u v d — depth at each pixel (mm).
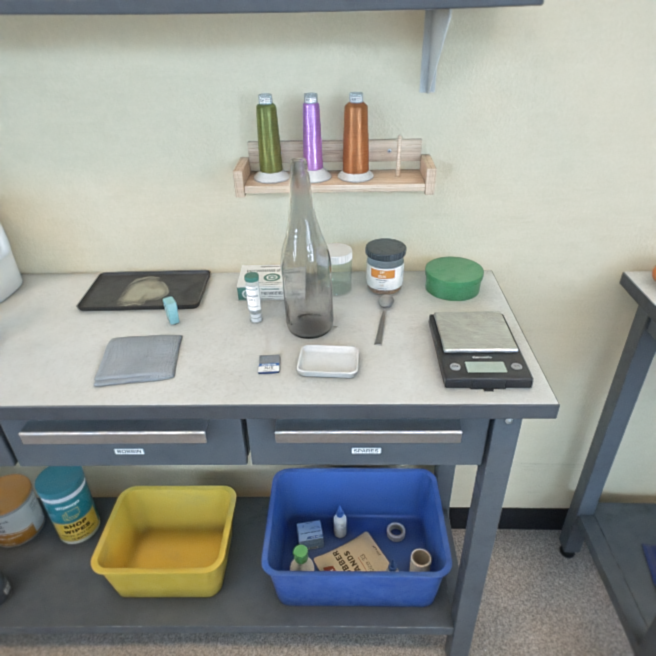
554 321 1256
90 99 1008
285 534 1430
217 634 1424
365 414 829
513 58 958
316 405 822
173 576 1232
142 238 1160
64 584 1337
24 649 1408
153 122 1028
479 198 1098
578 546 1552
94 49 963
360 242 1155
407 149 1033
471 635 1237
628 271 1183
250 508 1510
